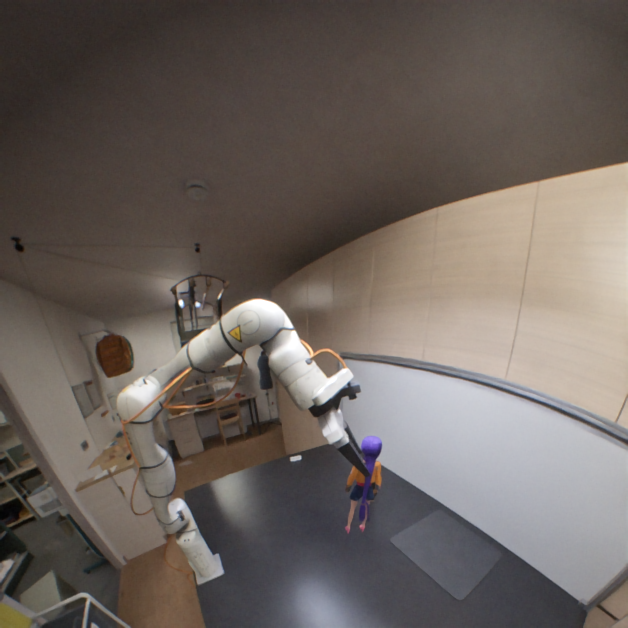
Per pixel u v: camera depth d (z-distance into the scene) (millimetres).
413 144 339
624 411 478
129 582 1449
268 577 817
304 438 2591
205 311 2609
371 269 971
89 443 1363
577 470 638
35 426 683
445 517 1140
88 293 880
